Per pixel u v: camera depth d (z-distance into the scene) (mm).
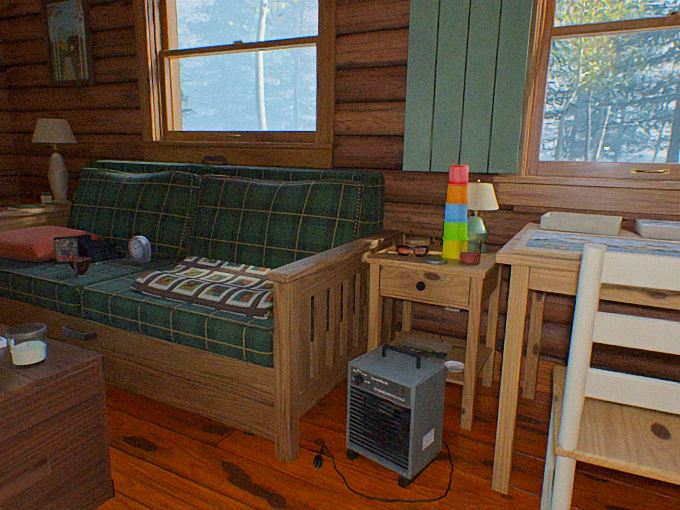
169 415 1844
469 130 1912
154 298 1811
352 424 1589
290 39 2423
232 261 2255
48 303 2043
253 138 2630
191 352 1716
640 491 1483
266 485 1473
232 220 2269
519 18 1810
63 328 1984
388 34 2154
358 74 2246
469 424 1772
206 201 2391
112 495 1385
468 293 1693
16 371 1196
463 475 1535
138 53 2815
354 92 2264
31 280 2081
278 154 2492
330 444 1680
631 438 959
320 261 1592
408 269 1782
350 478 1510
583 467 1587
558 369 1254
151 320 1761
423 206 2226
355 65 2263
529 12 1802
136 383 1888
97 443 1321
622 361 1938
